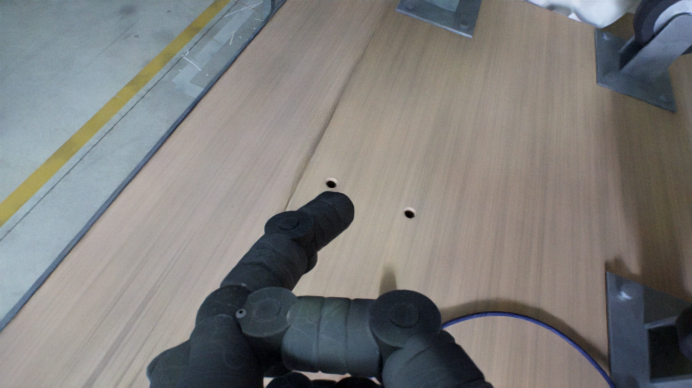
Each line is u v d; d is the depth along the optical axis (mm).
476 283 245
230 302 101
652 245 285
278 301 101
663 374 232
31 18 1374
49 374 198
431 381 79
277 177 281
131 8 1487
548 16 425
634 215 297
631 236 286
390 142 293
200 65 1396
